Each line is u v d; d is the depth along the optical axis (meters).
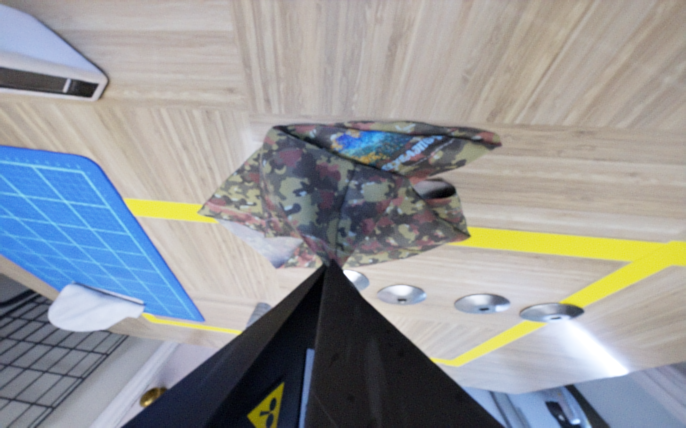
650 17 0.080
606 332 0.243
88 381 0.664
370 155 0.117
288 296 0.063
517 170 0.127
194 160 0.152
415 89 0.106
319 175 0.107
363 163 0.126
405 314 0.276
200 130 0.135
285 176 0.099
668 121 0.101
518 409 1.712
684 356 0.258
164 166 0.159
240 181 0.149
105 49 0.111
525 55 0.092
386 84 0.106
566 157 0.118
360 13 0.089
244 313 0.348
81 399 0.620
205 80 0.115
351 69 0.103
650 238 0.148
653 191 0.125
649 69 0.090
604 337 0.251
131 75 0.118
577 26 0.084
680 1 0.077
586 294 0.199
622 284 0.183
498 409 1.771
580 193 0.132
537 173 0.127
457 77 0.100
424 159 0.111
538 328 0.256
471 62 0.096
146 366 0.698
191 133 0.138
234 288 0.288
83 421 0.575
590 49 0.088
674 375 0.717
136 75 0.118
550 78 0.096
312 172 0.104
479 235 0.166
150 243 0.231
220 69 0.110
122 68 0.116
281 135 0.103
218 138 0.138
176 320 0.422
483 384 0.457
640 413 0.906
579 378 0.356
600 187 0.128
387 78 0.104
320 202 0.103
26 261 0.308
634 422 0.920
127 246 0.242
